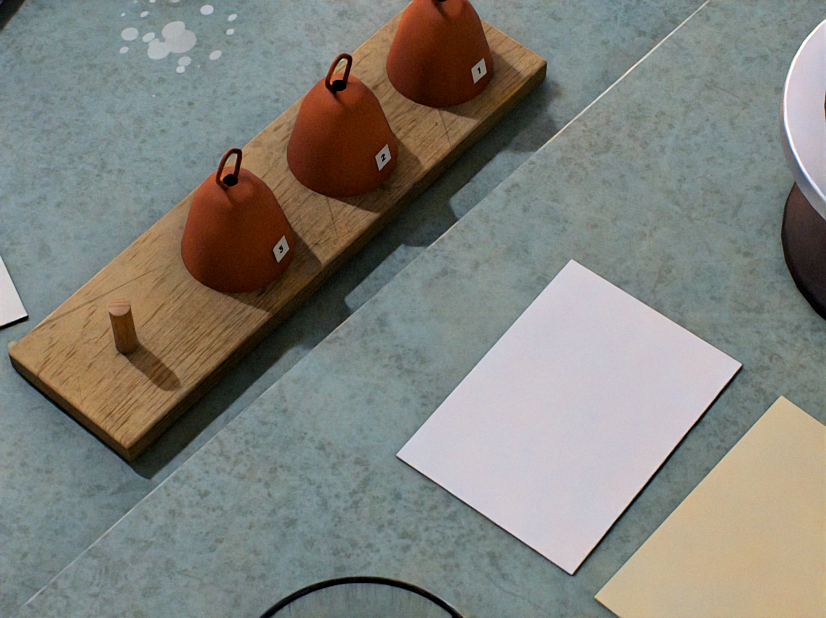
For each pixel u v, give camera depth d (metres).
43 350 1.070
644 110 1.124
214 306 1.086
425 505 0.987
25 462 1.051
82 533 1.029
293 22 1.218
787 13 1.164
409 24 1.139
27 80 1.192
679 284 1.060
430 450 1.002
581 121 1.119
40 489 1.042
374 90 1.168
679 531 0.978
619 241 1.075
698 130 1.116
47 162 1.159
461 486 0.991
